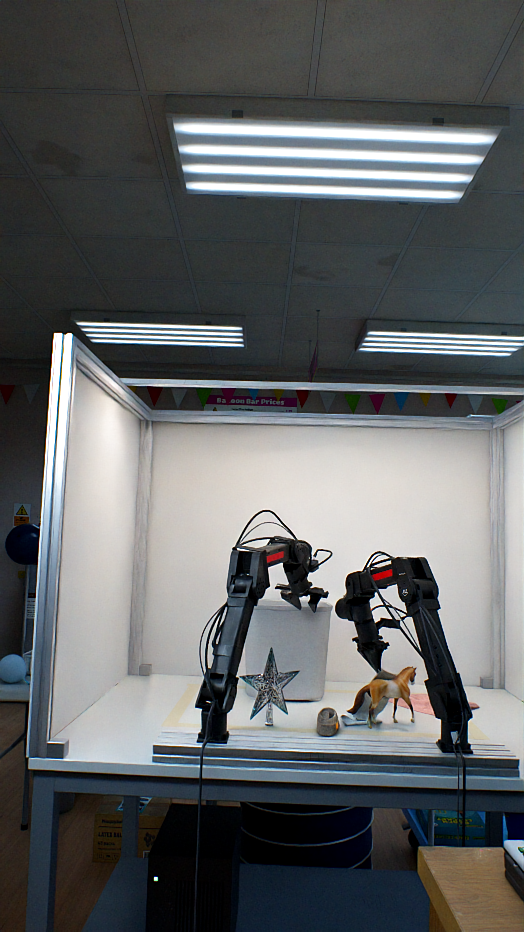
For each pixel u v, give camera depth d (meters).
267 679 1.858
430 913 0.974
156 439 2.605
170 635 2.517
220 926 1.721
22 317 5.002
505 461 2.489
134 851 2.375
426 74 2.266
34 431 6.102
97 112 2.531
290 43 2.144
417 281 4.083
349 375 6.157
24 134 2.683
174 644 2.513
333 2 1.970
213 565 2.542
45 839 1.502
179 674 2.499
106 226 3.481
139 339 5.222
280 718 1.933
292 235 3.522
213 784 1.503
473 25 2.037
